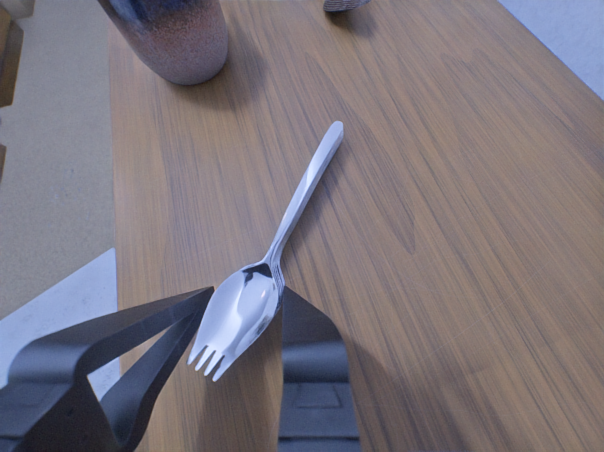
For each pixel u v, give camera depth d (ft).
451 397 0.417
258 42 0.771
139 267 0.521
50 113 3.926
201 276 0.509
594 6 0.638
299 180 0.584
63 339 0.224
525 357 0.434
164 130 0.656
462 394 0.418
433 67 0.702
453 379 0.427
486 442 0.394
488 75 0.682
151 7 0.494
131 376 0.306
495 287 0.479
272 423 0.414
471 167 0.578
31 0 5.016
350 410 0.184
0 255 3.072
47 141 3.716
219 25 0.614
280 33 0.783
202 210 0.565
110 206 3.265
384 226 0.533
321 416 0.179
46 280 2.932
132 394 0.287
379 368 0.437
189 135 0.646
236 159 0.613
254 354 0.453
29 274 2.967
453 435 0.399
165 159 0.621
